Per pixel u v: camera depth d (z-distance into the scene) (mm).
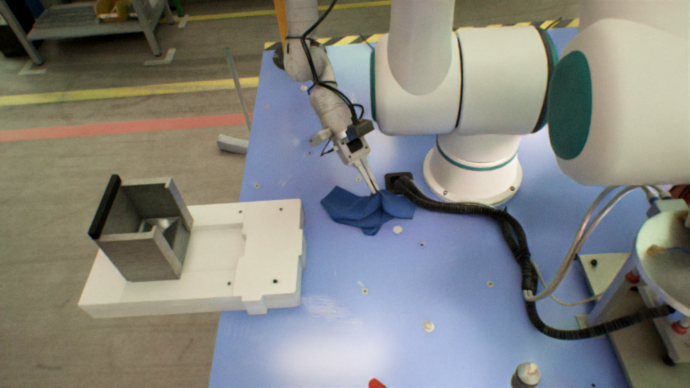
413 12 780
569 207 1113
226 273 990
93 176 2490
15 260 2161
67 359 1826
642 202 1107
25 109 2929
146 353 1819
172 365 1780
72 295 2015
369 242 1088
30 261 2151
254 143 1341
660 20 337
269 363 918
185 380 1739
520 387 669
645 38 333
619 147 338
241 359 927
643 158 340
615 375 857
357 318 966
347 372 895
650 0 342
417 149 1278
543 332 889
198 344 1828
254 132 1372
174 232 1020
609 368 866
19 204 2393
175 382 1737
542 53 892
